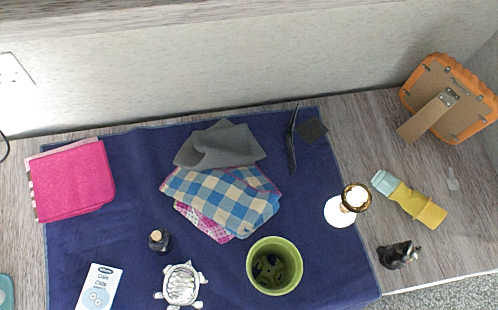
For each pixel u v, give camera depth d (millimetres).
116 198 734
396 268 708
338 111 845
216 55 671
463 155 823
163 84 719
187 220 722
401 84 909
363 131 830
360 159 803
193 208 700
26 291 660
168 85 725
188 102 795
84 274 676
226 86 768
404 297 1492
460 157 821
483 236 754
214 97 797
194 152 771
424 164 808
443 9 678
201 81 735
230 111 827
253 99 837
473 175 806
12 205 716
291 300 681
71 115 754
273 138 807
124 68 654
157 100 765
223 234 690
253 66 723
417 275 716
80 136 780
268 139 805
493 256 740
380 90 875
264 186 722
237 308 671
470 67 859
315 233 733
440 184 792
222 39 635
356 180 783
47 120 753
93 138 769
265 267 697
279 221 738
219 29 612
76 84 668
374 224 749
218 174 707
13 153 757
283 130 816
